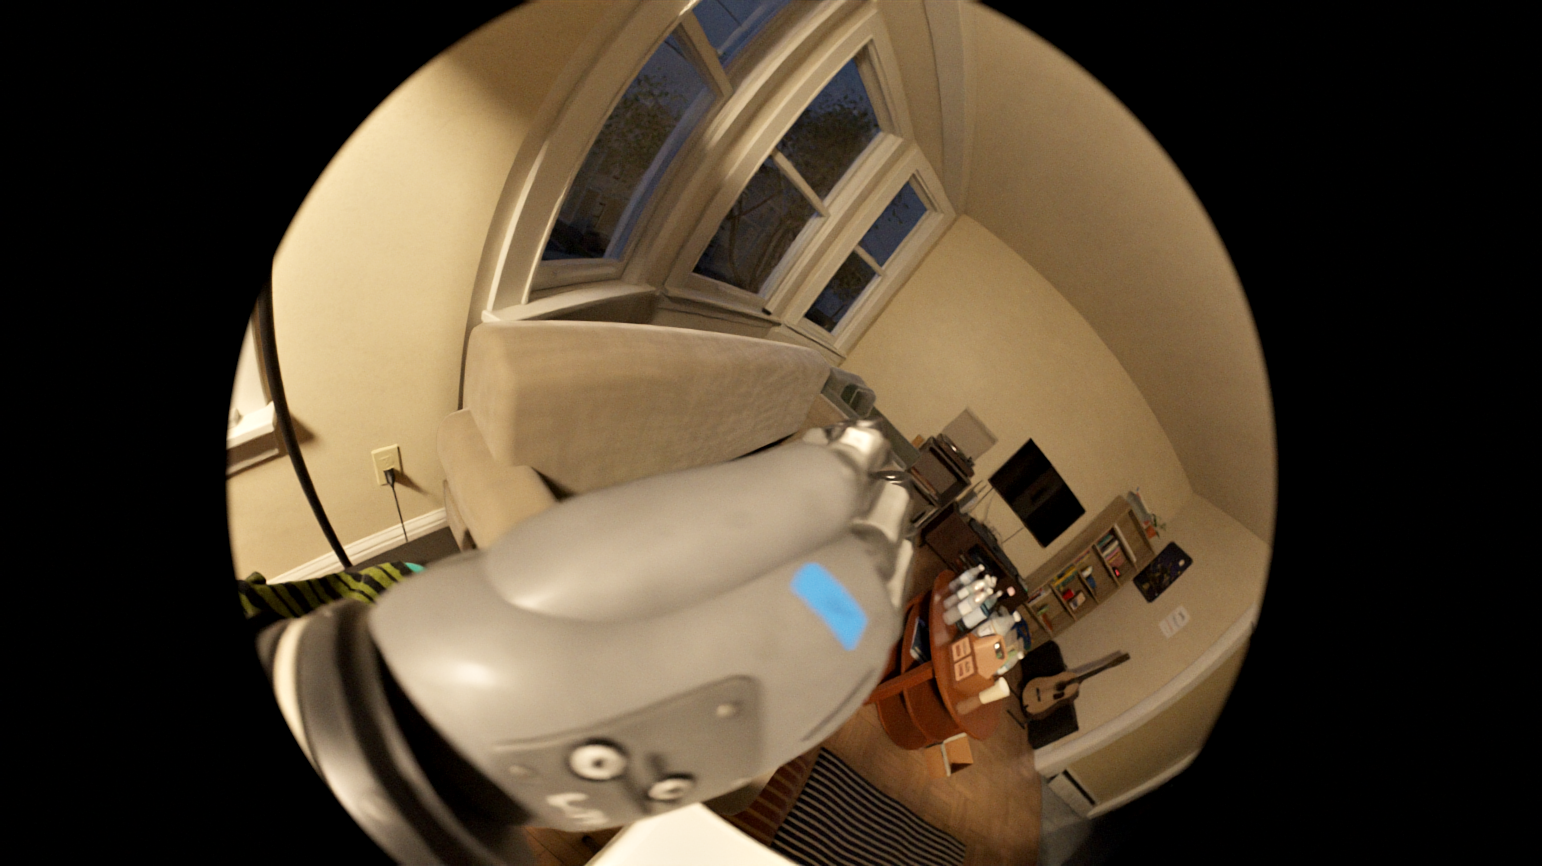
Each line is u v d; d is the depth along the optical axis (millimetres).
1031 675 2223
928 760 1185
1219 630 660
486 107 204
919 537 3012
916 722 1054
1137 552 1964
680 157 787
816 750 1034
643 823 199
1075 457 2268
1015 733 1667
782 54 557
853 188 1621
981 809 1042
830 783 934
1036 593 2480
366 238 209
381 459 480
